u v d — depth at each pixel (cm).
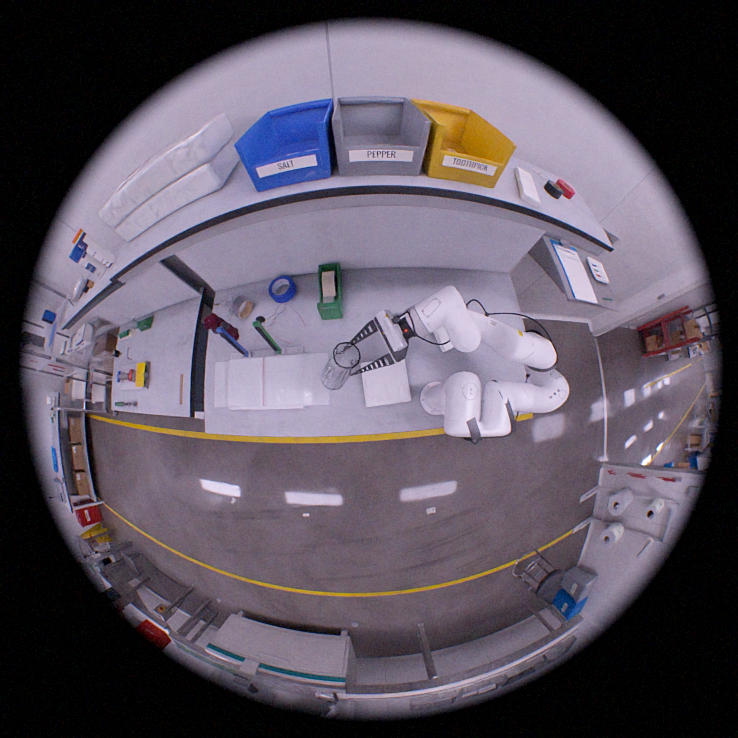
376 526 141.7
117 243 41.2
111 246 40.0
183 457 147.2
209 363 86.4
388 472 149.6
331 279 79.9
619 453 144.9
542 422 155.0
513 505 142.5
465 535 138.9
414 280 93.2
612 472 124.8
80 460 106.1
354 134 33.6
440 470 149.6
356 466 150.3
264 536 137.5
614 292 106.1
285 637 87.9
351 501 145.4
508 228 63.8
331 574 132.0
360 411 83.5
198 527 134.4
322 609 122.0
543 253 76.2
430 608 122.2
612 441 148.5
